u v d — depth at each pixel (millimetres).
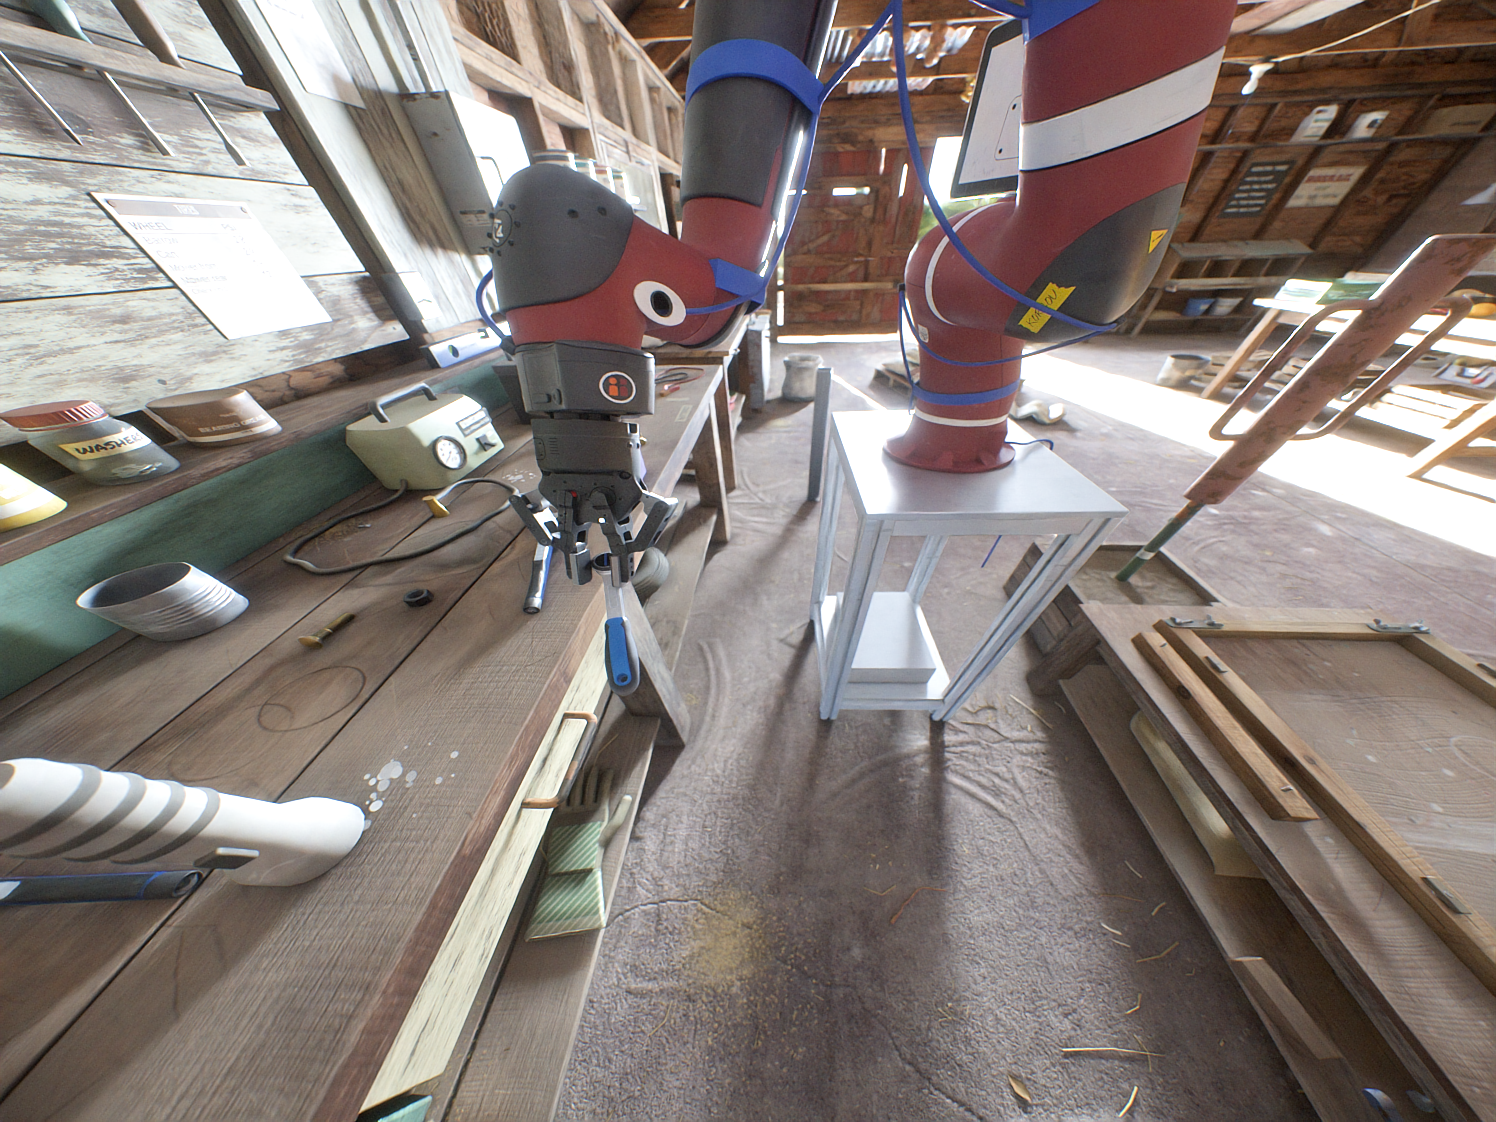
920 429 706
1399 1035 530
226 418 586
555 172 250
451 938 339
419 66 972
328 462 712
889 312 5526
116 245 563
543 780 466
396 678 426
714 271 343
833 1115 684
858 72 3175
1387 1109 600
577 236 256
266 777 349
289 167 755
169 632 466
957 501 620
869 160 4436
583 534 382
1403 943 557
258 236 711
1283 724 767
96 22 543
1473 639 1405
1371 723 799
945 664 1389
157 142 568
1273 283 4555
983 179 522
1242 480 1002
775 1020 769
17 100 489
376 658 447
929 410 676
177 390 623
